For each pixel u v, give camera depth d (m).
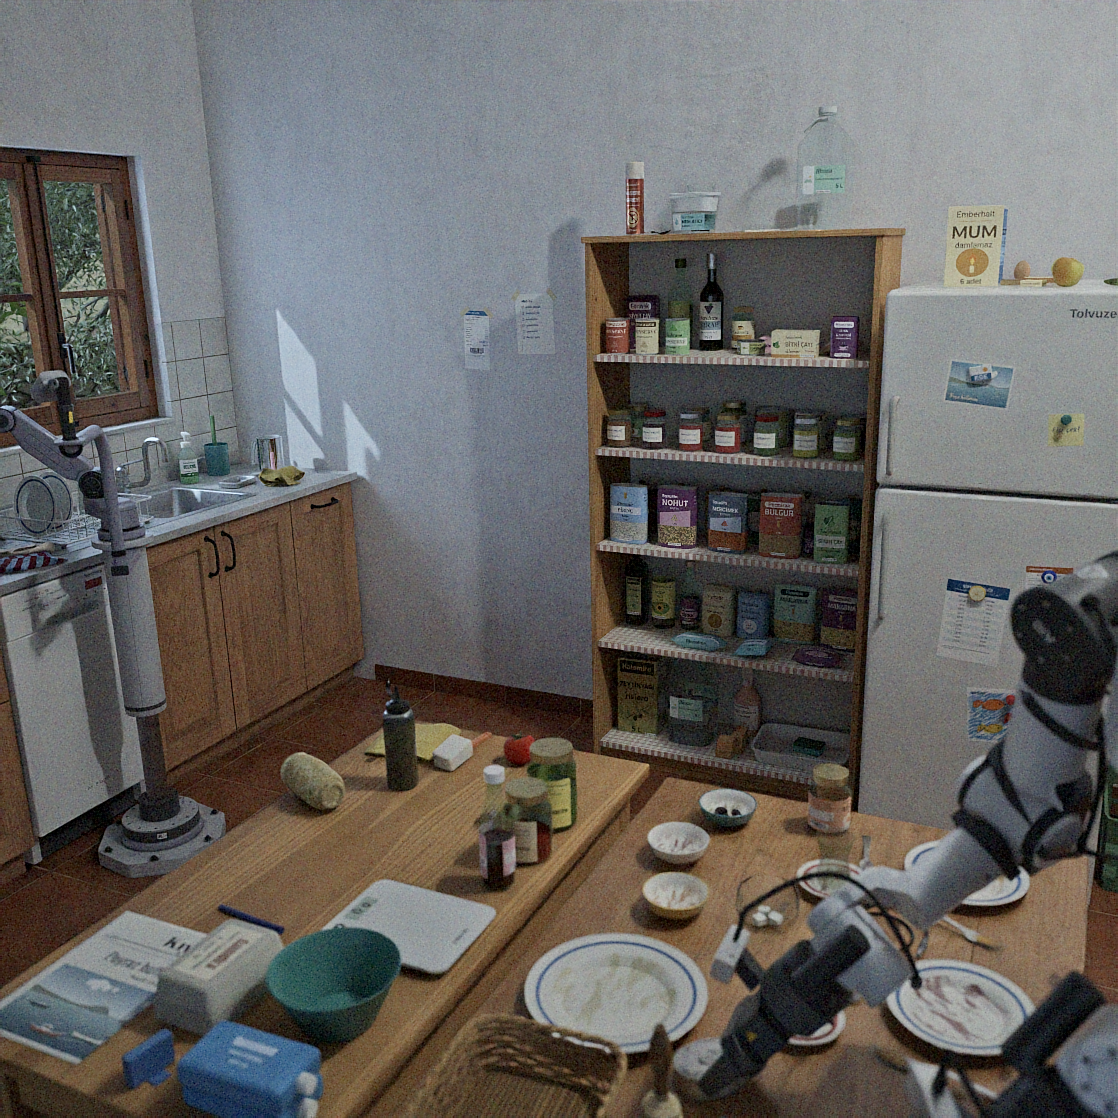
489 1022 1.392
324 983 1.509
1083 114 3.020
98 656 3.313
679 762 3.742
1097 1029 0.901
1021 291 2.553
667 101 3.499
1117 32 2.939
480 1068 1.378
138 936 1.656
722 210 3.513
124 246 4.073
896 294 2.667
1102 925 2.878
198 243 4.324
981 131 3.138
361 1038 1.430
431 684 4.508
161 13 4.050
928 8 3.117
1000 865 1.298
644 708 3.844
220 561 3.780
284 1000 1.438
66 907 3.074
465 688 4.438
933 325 2.647
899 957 1.245
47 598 3.104
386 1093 1.447
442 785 2.099
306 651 4.256
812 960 1.241
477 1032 1.385
